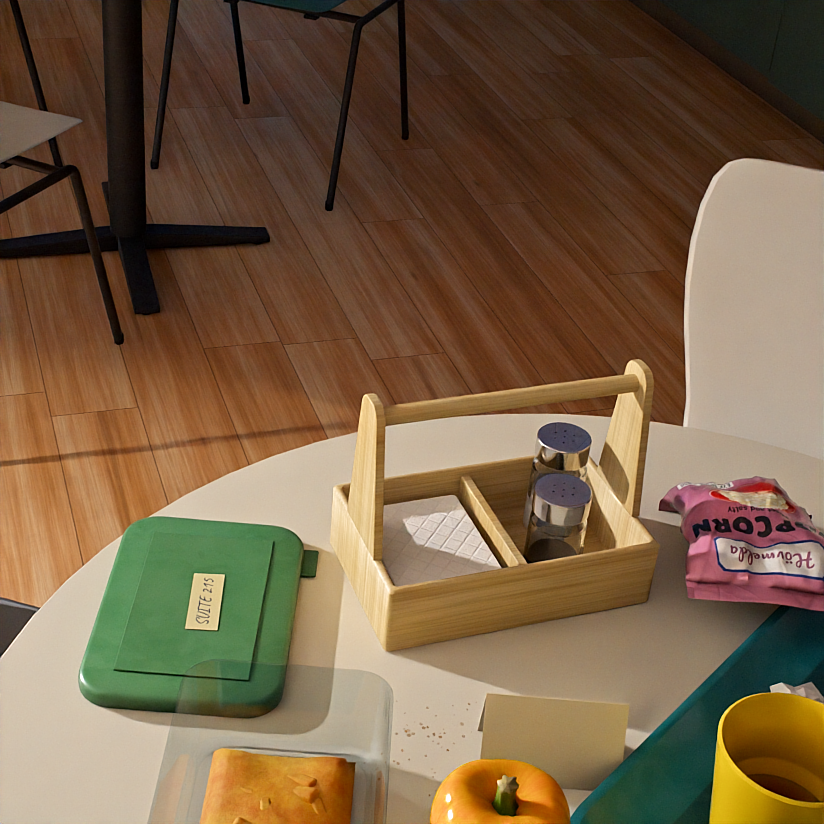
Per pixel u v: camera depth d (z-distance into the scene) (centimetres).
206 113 375.8
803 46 382.7
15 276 295.2
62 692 96.0
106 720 94.2
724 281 167.4
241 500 115.2
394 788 91.3
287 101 387.3
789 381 168.9
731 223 165.3
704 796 92.3
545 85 413.4
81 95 379.3
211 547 107.8
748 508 110.2
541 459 109.3
